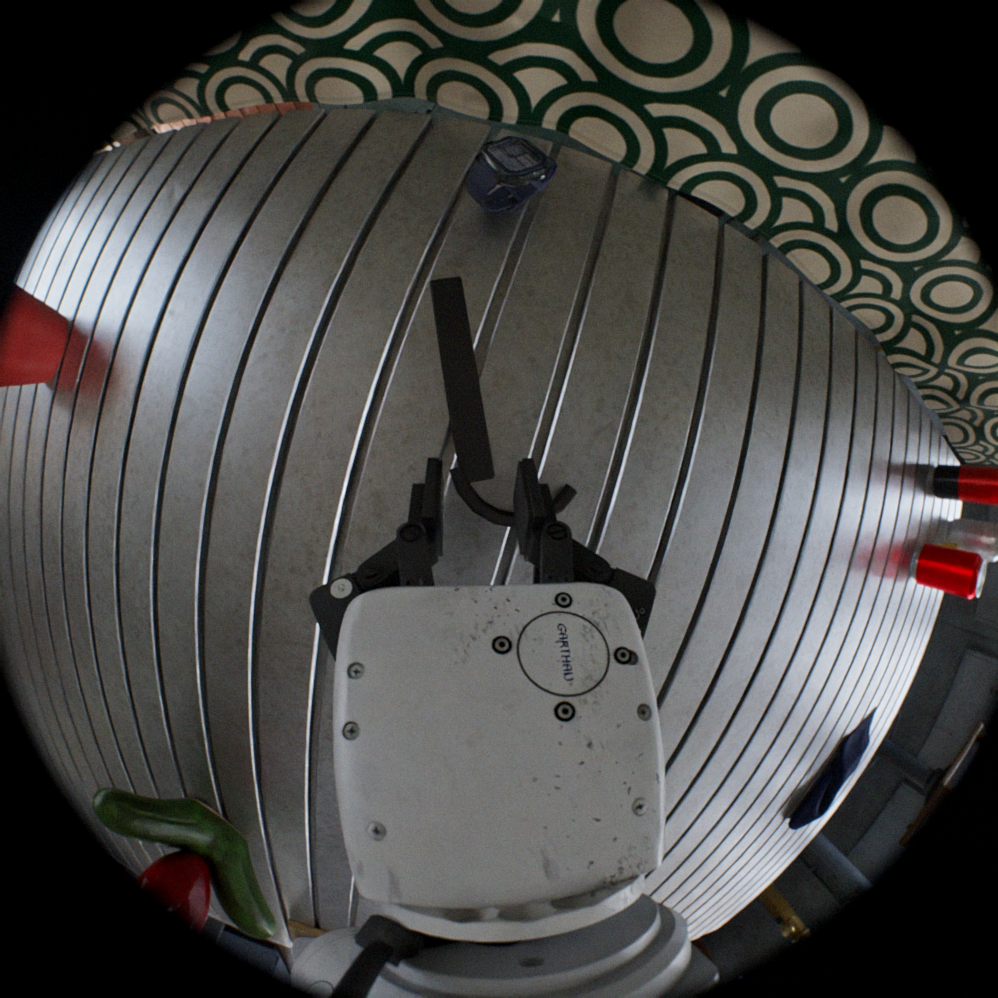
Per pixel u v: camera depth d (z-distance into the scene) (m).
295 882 0.245
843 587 0.294
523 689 0.091
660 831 0.064
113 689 0.203
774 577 0.273
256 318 0.208
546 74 0.153
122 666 0.205
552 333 0.232
